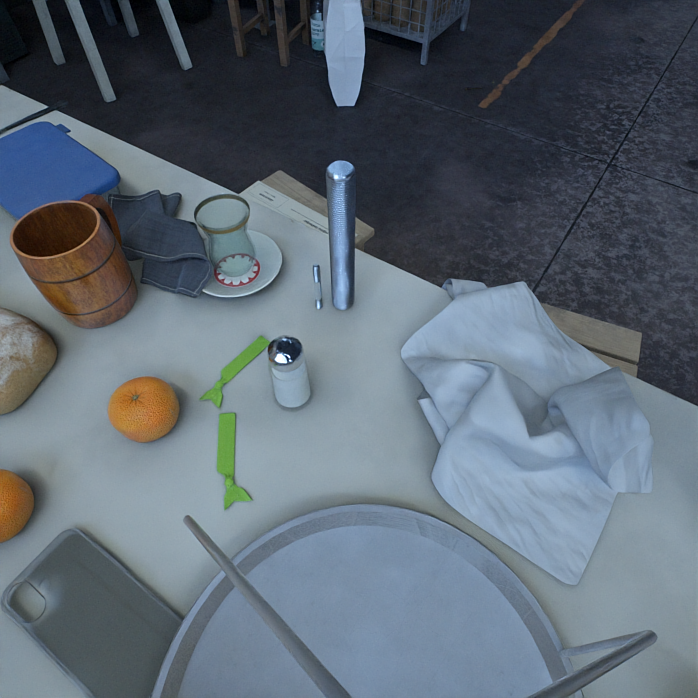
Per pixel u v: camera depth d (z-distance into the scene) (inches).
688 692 14.77
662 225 68.98
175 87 89.74
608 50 97.16
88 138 30.73
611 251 66.15
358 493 18.17
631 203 71.60
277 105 86.33
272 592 16.21
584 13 106.36
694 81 90.55
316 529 17.14
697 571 16.65
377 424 19.73
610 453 14.33
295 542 17.04
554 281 63.17
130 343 21.97
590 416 15.44
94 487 18.31
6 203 23.38
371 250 66.35
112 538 17.29
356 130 82.03
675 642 15.50
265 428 19.64
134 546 17.14
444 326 21.12
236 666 15.06
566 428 16.56
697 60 94.87
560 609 16.02
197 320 22.69
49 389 20.66
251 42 99.31
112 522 17.60
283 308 23.08
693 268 64.39
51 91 89.06
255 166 76.65
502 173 75.56
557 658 14.71
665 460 18.86
